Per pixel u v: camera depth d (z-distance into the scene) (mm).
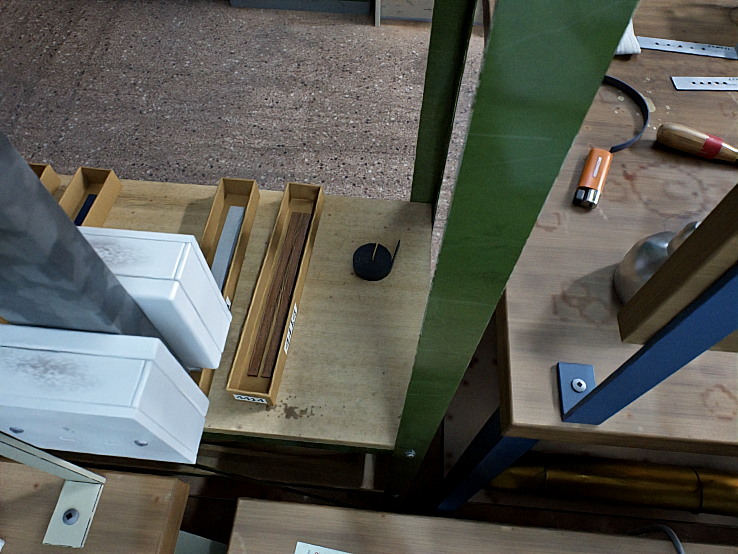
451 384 374
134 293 229
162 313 241
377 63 2024
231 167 1729
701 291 243
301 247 684
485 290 257
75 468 362
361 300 653
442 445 1038
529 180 188
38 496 399
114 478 407
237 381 586
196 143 1785
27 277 182
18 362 211
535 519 1180
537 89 154
